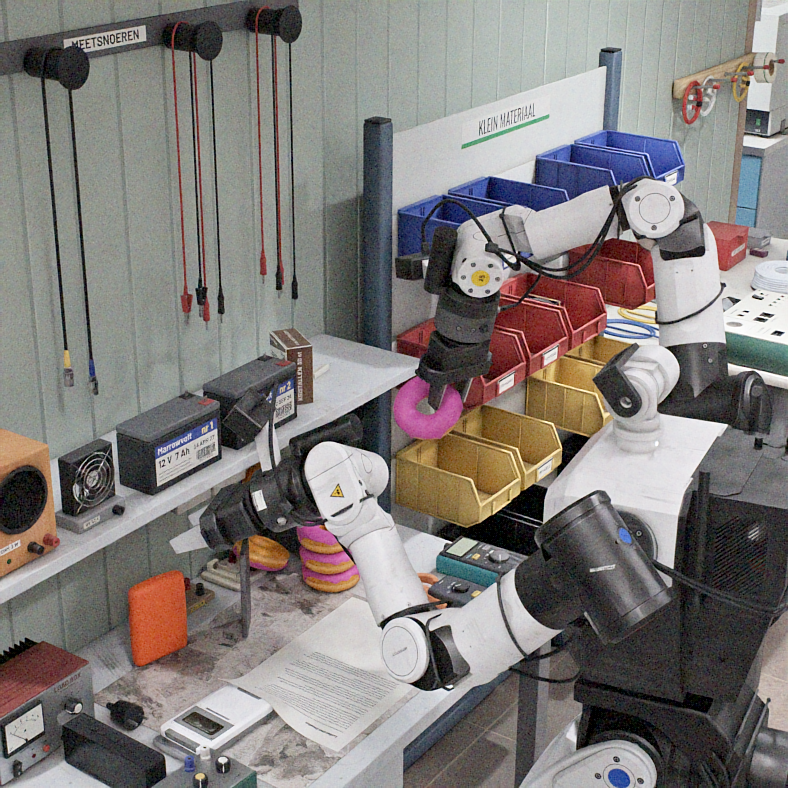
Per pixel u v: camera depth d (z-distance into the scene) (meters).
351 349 2.600
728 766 1.839
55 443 2.179
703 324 1.968
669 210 1.971
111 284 2.201
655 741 1.889
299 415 2.330
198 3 2.220
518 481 2.813
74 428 2.205
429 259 2.091
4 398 2.074
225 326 2.450
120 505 2.014
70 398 2.184
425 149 2.660
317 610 2.431
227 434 2.206
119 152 2.153
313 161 2.549
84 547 1.936
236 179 2.388
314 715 2.158
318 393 2.414
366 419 2.725
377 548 1.835
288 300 2.579
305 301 2.622
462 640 1.714
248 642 2.340
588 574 1.589
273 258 2.516
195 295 2.367
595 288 2.973
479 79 2.943
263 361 2.289
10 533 1.840
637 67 3.535
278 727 2.132
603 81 3.191
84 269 2.080
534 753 2.626
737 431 1.842
